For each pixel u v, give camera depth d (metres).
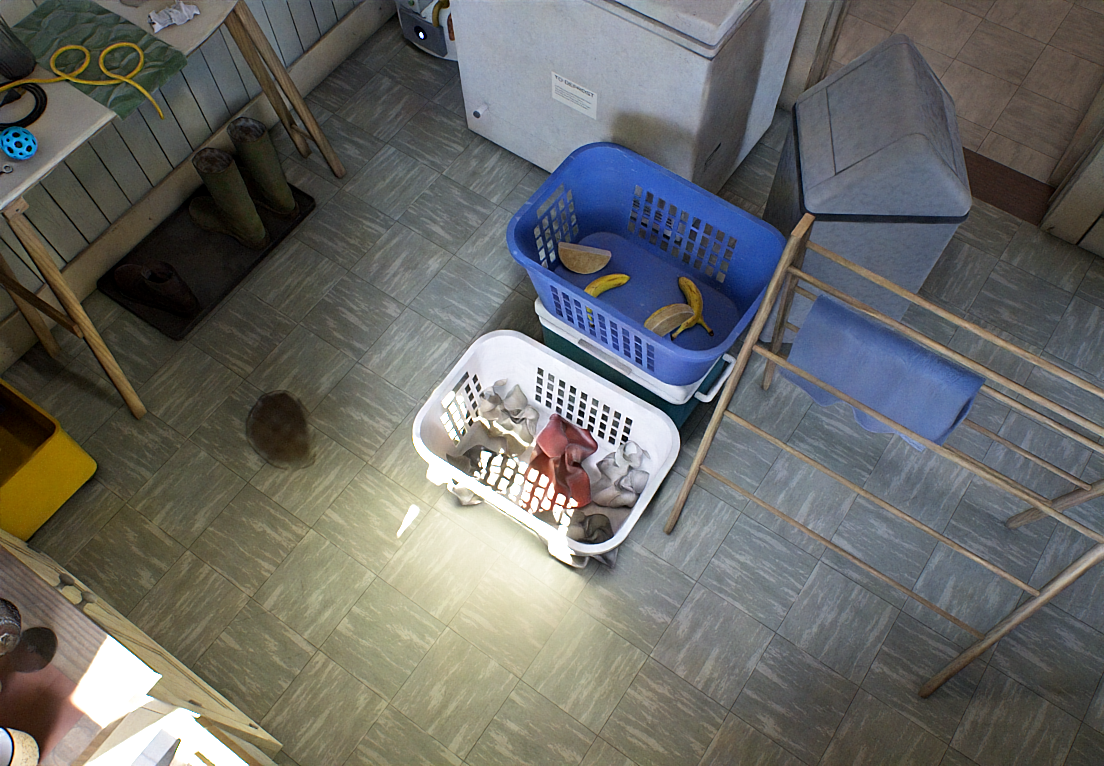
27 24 2.143
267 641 2.359
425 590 2.410
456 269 2.857
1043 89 3.137
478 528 2.483
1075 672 2.292
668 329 2.323
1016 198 2.931
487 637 2.353
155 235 2.924
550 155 2.915
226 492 2.542
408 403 2.654
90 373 2.716
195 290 2.835
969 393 1.816
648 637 2.346
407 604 2.395
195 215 2.912
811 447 2.570
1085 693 2.270
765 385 2.607
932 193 2.078
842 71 2.193
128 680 1.437
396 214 2.956
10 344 2.687
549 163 2.953
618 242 2.497
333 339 2.753
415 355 2.724
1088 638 2.327
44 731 1.405
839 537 2.454
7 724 1.411
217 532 2.491
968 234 2.880
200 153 2.627
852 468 2.540
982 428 2.002
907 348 1.842
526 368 2.508
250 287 2.841
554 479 2.502
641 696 2.282
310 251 2.897
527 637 2.351
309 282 2.845
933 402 1.908
